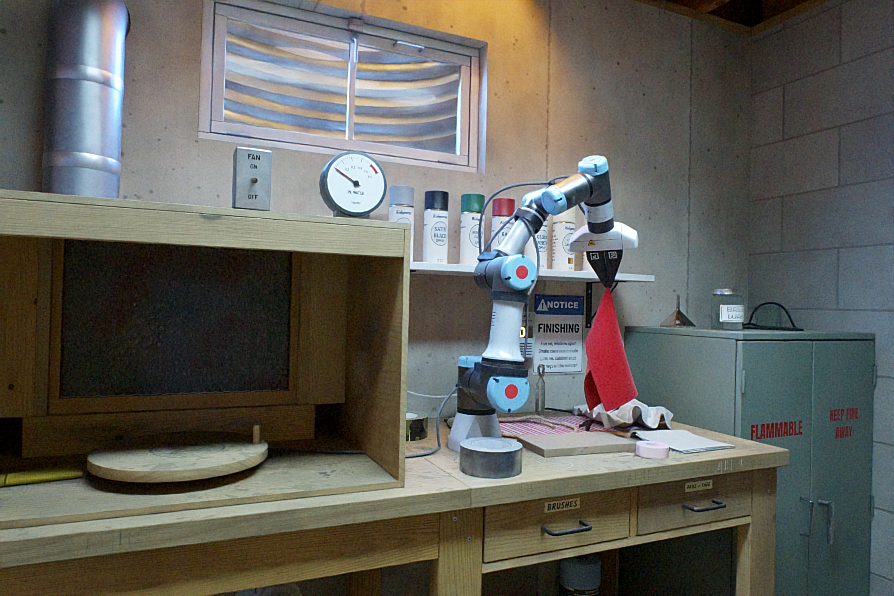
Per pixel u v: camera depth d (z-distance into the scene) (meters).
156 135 1.422
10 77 1.301
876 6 1.854
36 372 1.136
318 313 1.360
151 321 1.247
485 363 1.235
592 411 1.651
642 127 2.043
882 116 1.832
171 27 1.436
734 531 1.589
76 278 1.195
